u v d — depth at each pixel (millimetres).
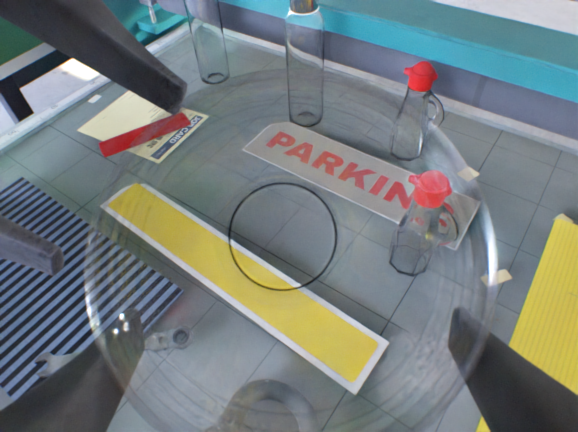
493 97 606
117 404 103
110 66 134
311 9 597
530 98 575
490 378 93
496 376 91
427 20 607
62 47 135
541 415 76
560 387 82
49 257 95
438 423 443
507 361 91
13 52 961
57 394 83
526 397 81
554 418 74
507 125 732
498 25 587
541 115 581
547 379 84
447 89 644
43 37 134
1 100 1025
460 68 611
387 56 666
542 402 78
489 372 94
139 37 1033
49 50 1034
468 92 624
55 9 124
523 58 536
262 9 739
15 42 956
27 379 484
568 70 513
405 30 607
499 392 89
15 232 93
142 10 1006
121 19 971
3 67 963
